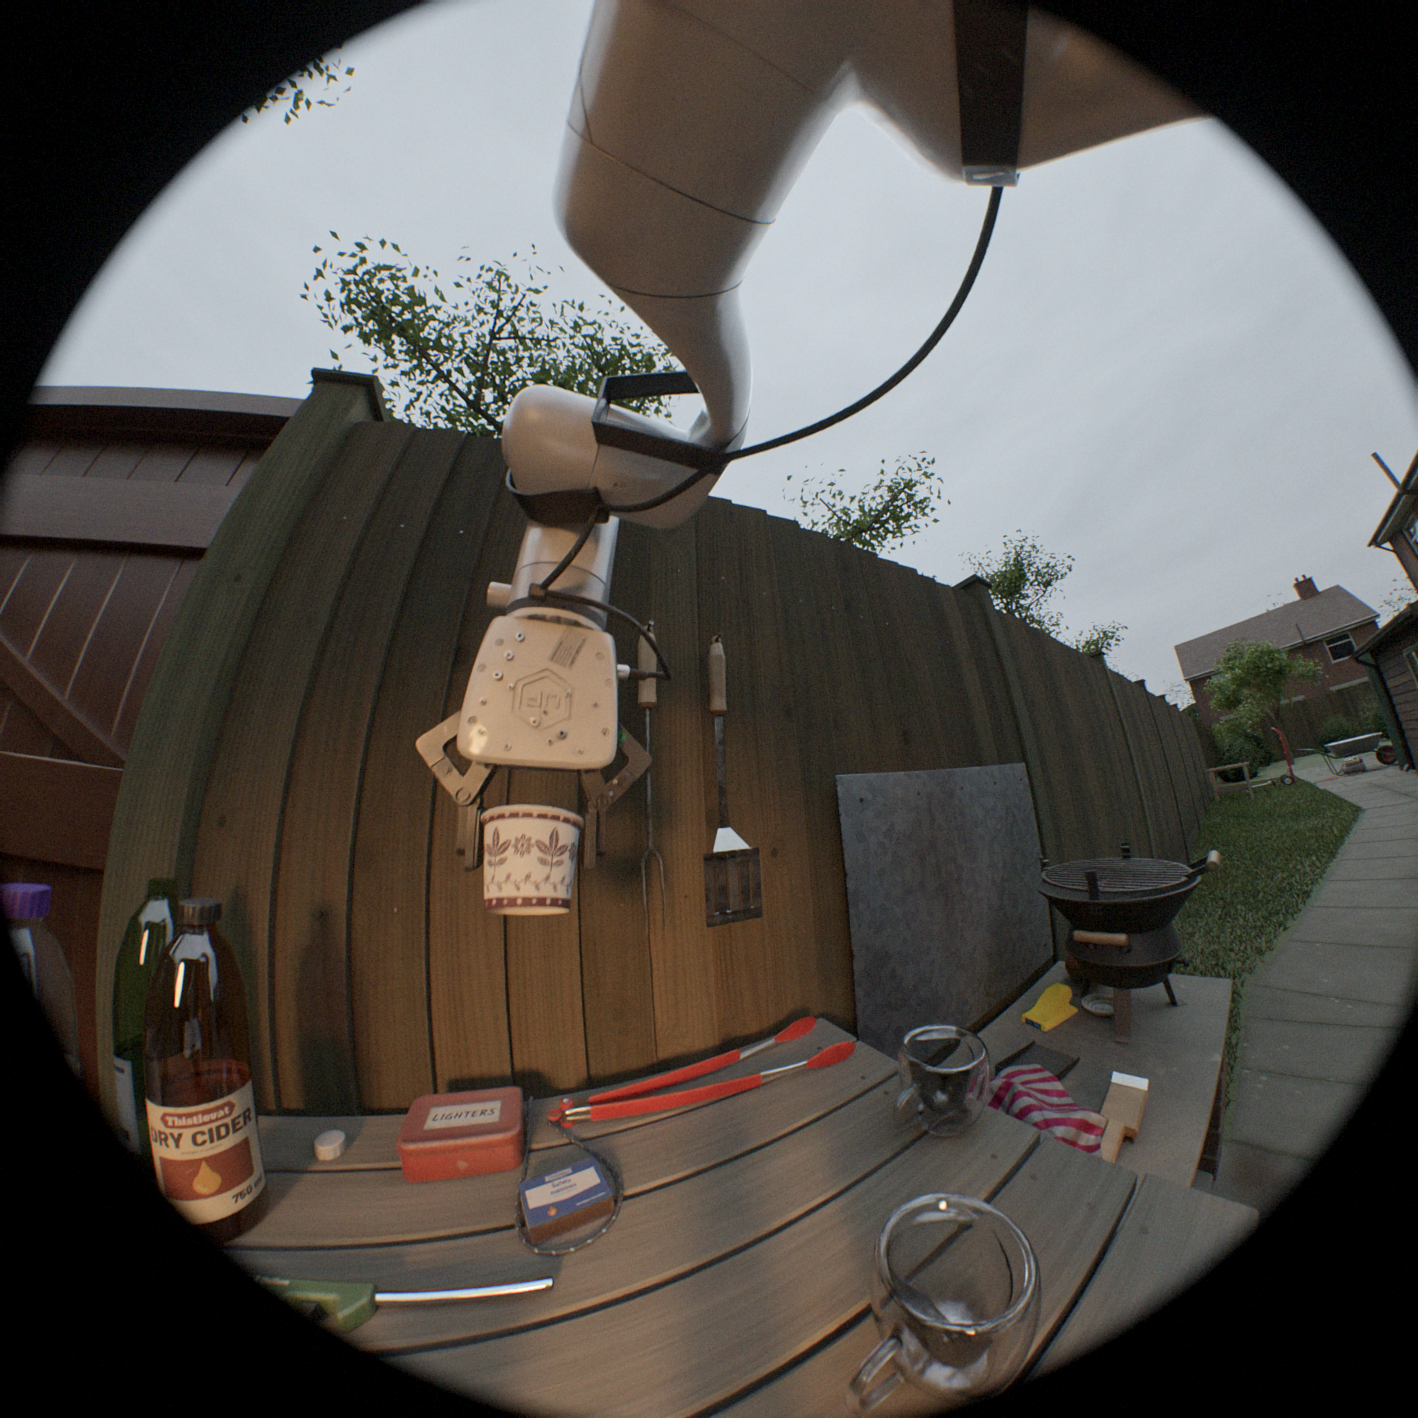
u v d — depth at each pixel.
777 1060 0.418
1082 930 0.629
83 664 0.243
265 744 0.336
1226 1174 0.301
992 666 1.194
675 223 0.084
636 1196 0.217
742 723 0.661
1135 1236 0.097
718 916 0.483
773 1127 0.296
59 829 0.180
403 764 0.415
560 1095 0.361
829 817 0.685
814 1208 0.199
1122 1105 0.315
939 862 0.748
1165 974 0.492
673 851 0.543
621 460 0.211
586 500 0.223
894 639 0.948
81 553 0.253
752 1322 0.109
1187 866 0.542
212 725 0.304
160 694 0.264
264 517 0.372
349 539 0.446
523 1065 0.362
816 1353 0.087
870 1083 0.349
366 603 0.443
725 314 0.127
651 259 0.095
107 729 0.252
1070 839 1.139
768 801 0.644
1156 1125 0.278
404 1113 0.277
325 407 0.449
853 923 0.607
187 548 0.343
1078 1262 0.098
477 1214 0.170
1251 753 5.795
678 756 0.593
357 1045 0.288
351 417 0.483
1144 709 2.647
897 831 0.718
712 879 0.495
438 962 0.366
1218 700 8.032
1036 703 1.299
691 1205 0.205
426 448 0.547
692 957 0.499
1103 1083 0.396
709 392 0.154
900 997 0.600
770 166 0.071
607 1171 0.237
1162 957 0.486
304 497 0.424
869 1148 0.252
